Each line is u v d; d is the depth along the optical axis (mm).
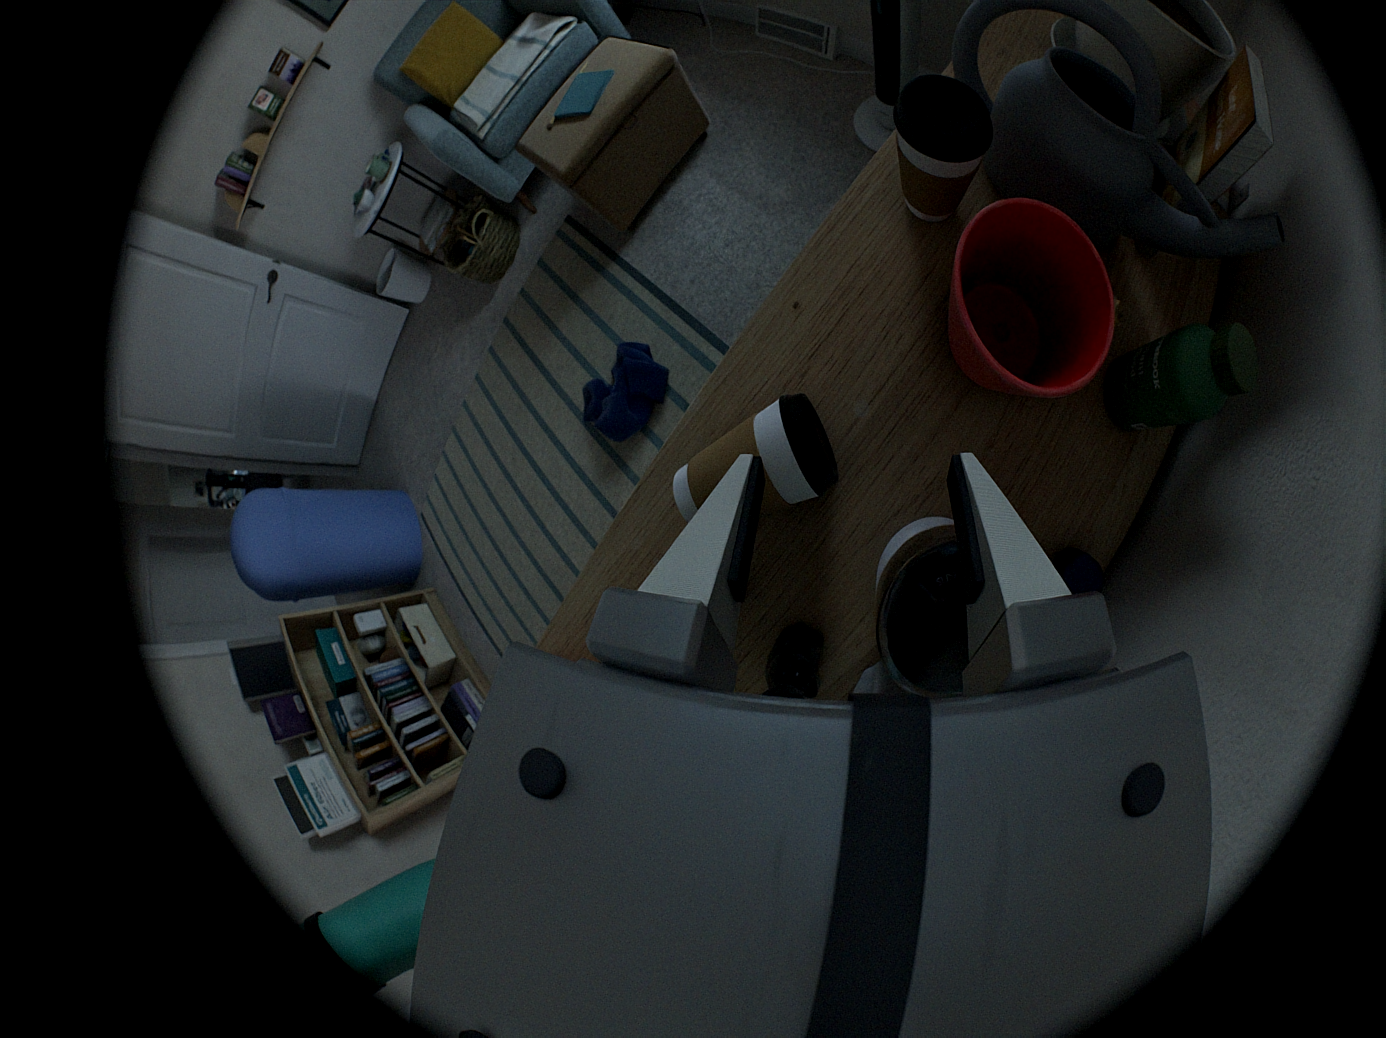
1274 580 74
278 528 772
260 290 791
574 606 348
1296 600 51
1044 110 180
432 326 1620
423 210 1549
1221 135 104
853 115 1151
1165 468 235
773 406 264
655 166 1170
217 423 707
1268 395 123
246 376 847
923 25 848
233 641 380
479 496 1411
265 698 458
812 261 317
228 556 1053
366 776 599
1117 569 237
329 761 507
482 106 1013
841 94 1169
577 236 1379
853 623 285
